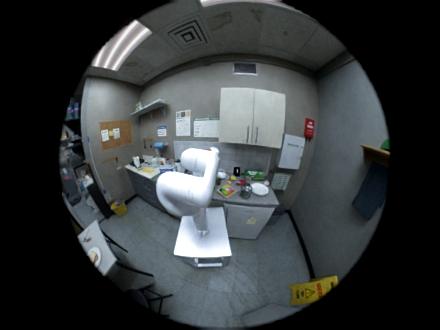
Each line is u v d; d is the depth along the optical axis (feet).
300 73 2.023
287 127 3.234
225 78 2.999
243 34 1.144
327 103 1.746
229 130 2.885
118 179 3.288
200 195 0.614
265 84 2.782
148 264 1.200
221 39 1.493
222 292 0.918
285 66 2.119
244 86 3.012
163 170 2.969
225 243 1.433
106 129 2.048
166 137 4.537
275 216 3.640
